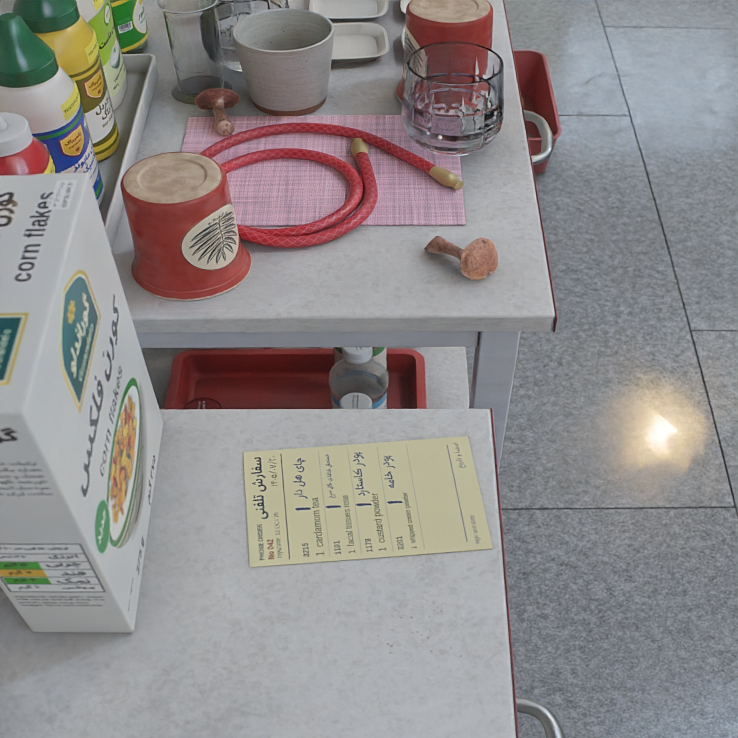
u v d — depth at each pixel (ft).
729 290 6.572
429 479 2.560
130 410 2.318
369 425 2.675
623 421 5.895
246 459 2.607
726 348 6.248
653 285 6.607
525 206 3.132
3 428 1.645
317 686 2.213
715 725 4.714
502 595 2.352
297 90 3.346
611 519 5.469
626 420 5.899
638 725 4.725
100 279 2.082
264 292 2.905
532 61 7.792
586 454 5.748
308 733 2.144
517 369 6.159
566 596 5.176
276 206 3.136
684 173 7.349
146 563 2.417
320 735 2.141
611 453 5.750
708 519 5.457
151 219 2.679
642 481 5.624
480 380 3.172
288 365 4.839
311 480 2.563
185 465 2.600
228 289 2.903
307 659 2.255
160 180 2.703
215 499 2.532
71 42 2.933
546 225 6.992
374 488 2.545
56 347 1.786
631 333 6.337
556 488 5.603
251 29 3.371
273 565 2.409
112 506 2.139
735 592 5.170
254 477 2.571
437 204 3.132
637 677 4.883
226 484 2.561
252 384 4.840
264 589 2.369
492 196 3.164
